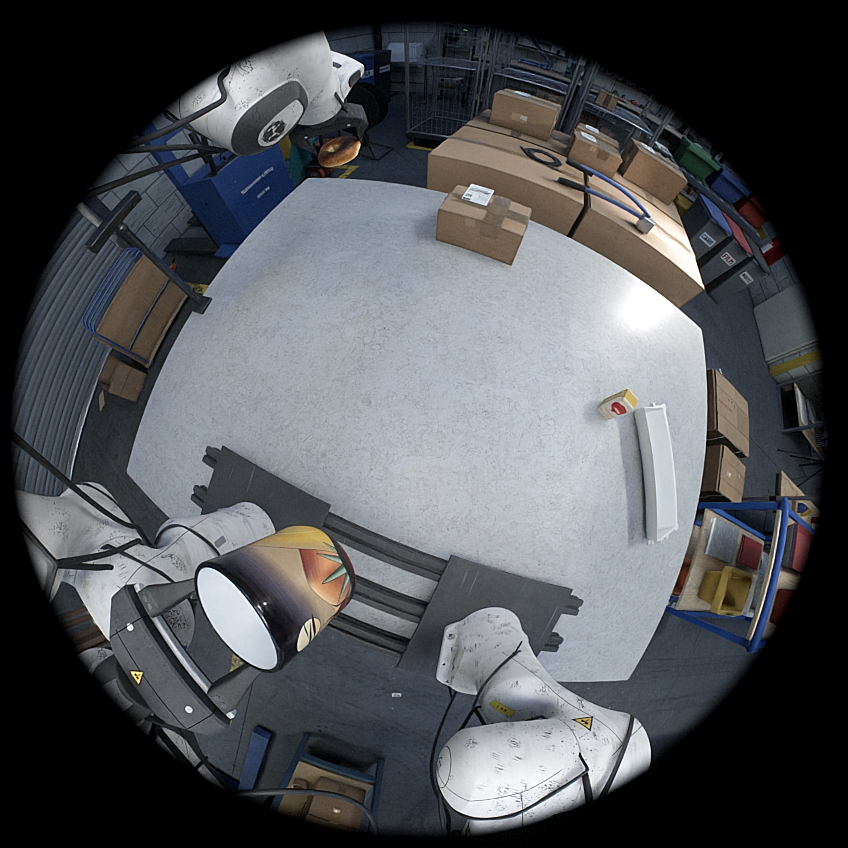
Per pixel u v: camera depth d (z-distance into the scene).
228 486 0.503
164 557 0.203
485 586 0.475
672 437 0.580
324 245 0.674
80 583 0.104
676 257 0.604
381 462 0.564
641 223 0.577
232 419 0.577
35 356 0.698
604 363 0.614
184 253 1.541
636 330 0.639
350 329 0.618
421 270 0.653
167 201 1.256
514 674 0.262
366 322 0.622
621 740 0.109
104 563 0.128
